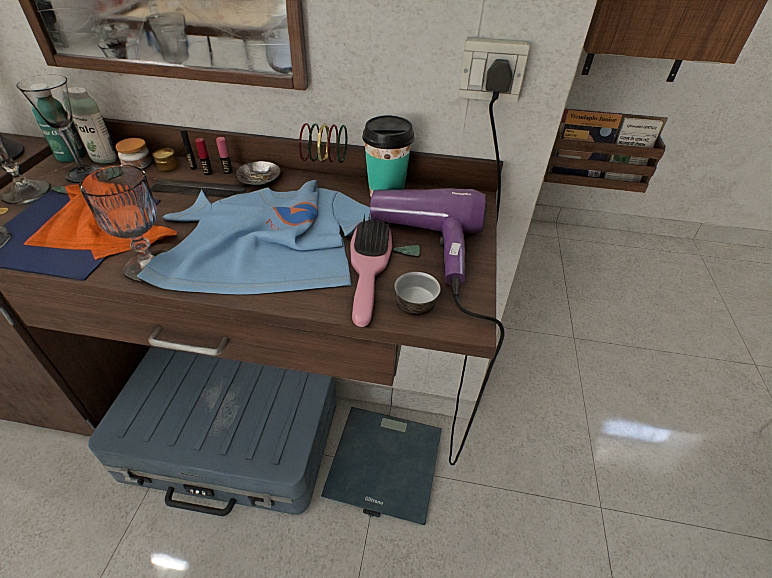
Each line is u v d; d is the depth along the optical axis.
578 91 1.798
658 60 1.680
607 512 1.241
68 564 1.128
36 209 0.812
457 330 0.633
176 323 0.714
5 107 0.981
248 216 0.791
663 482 1.303
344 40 0.768
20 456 1.320
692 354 1.636
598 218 2.134
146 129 0.935
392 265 0.728
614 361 1.606
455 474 1.306
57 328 0.786
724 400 1.501
